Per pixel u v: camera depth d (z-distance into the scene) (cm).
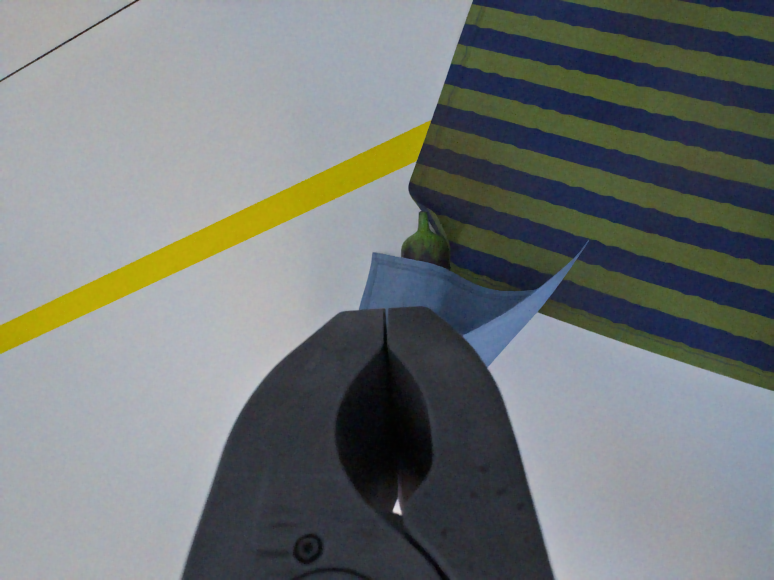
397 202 38.3
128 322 42.7
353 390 12.3
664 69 34.7
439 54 38.6
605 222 34.6
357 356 13.1
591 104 35.6
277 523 9.0
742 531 31.2
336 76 40.4
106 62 45.8
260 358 39.6
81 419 42.8
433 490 9.3
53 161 46.1
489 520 8.7
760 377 31.5
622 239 34.2
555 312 34.8
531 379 34.8
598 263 34.4
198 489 39.7
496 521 8.7
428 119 38.3
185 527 39.7
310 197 39.9
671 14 34.9
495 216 36.4
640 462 32.8
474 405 11.0
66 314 44.2
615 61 35.4
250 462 10.1
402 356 12.9
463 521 8.7
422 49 39.0
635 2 35.5
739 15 33.9
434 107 38.3
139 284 42.7
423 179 37.8
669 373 32.9
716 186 33.2
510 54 37.2
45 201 45.9
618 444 33.2
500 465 9.6
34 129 47.0
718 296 32.6
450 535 8.5
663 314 33.2
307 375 12.5
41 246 45.5
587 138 35.4
